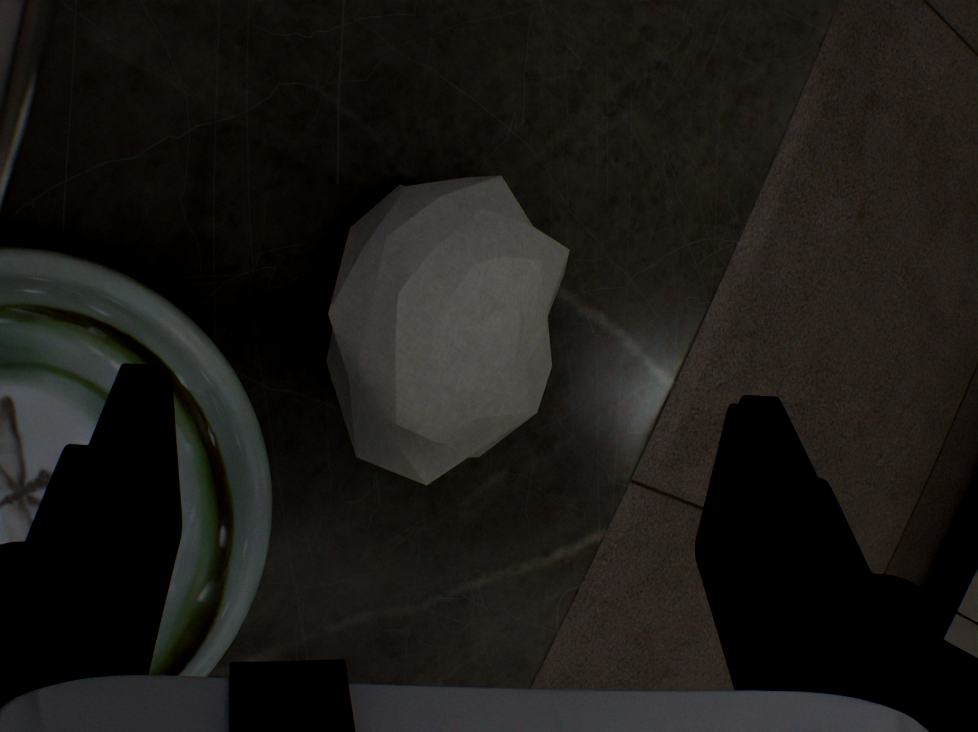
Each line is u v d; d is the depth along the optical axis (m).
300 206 0.213
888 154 1.557
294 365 0.221
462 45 0.220
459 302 0.189
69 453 0.150
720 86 0.252
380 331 0.193
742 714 0.104
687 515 1.543
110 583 0.130
